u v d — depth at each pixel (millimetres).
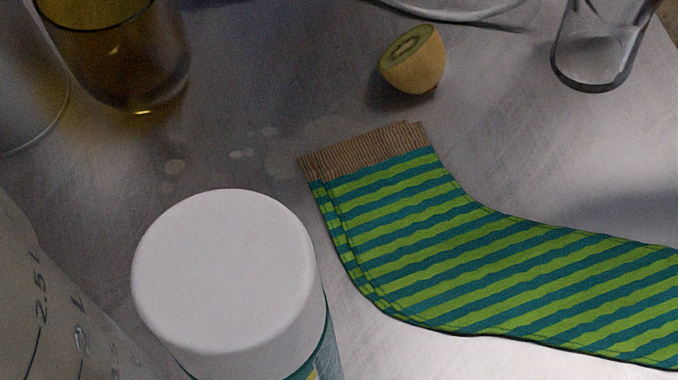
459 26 504
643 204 449
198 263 228
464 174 459
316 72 490
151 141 471
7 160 466
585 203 450
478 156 464
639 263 429
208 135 472
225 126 474
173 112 479
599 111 476
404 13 509
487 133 470
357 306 425
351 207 445
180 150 468
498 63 492
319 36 502
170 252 229
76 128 475
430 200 446
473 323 415
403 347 415
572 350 413
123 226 447
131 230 446
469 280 425
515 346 415
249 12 511
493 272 427
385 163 456
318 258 437
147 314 222
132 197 455
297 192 455
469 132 471
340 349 415
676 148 464
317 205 451
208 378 245
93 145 470
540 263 429
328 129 473
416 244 434
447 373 409
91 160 466
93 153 468
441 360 412
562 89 483
